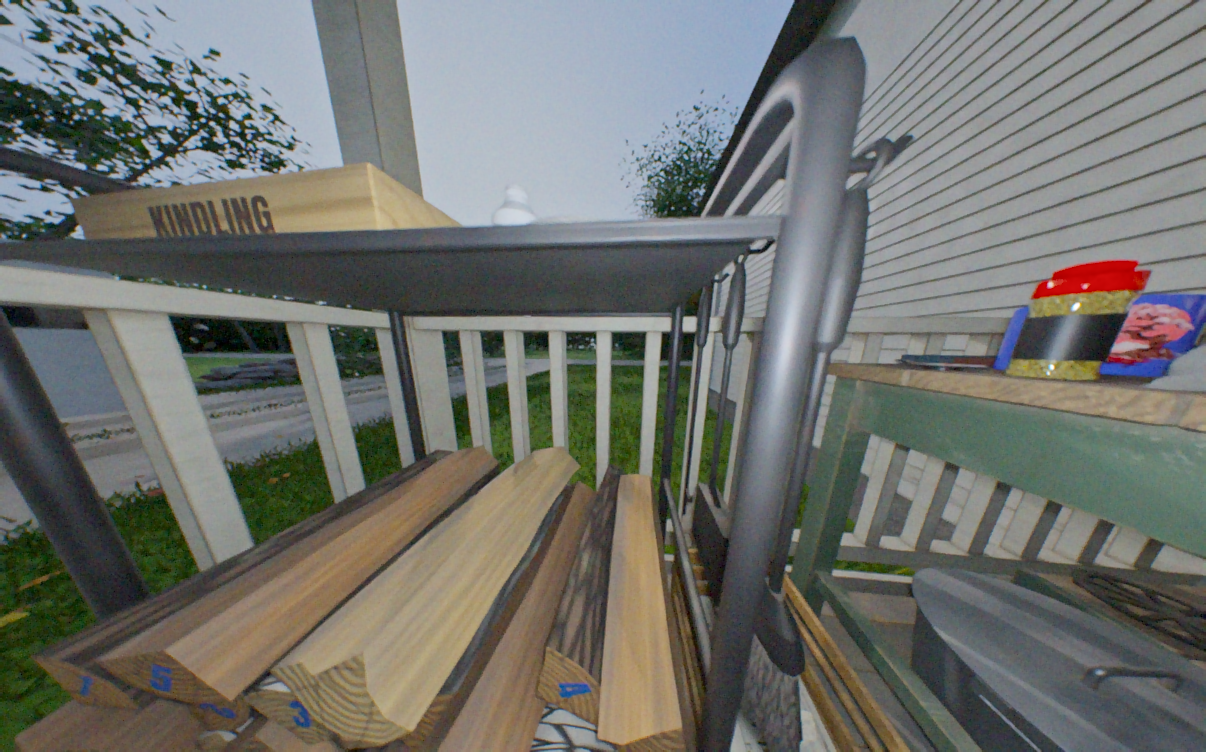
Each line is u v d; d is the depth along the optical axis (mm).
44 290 203
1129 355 211
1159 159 559
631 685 195
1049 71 718
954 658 309
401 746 190
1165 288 546
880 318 442
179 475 276
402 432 584
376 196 149
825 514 436
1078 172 665
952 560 546
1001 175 802
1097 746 227
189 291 268
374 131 444
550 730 208
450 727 182
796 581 500
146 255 139
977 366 276
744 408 521
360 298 300
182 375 276
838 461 412
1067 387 187
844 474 416
